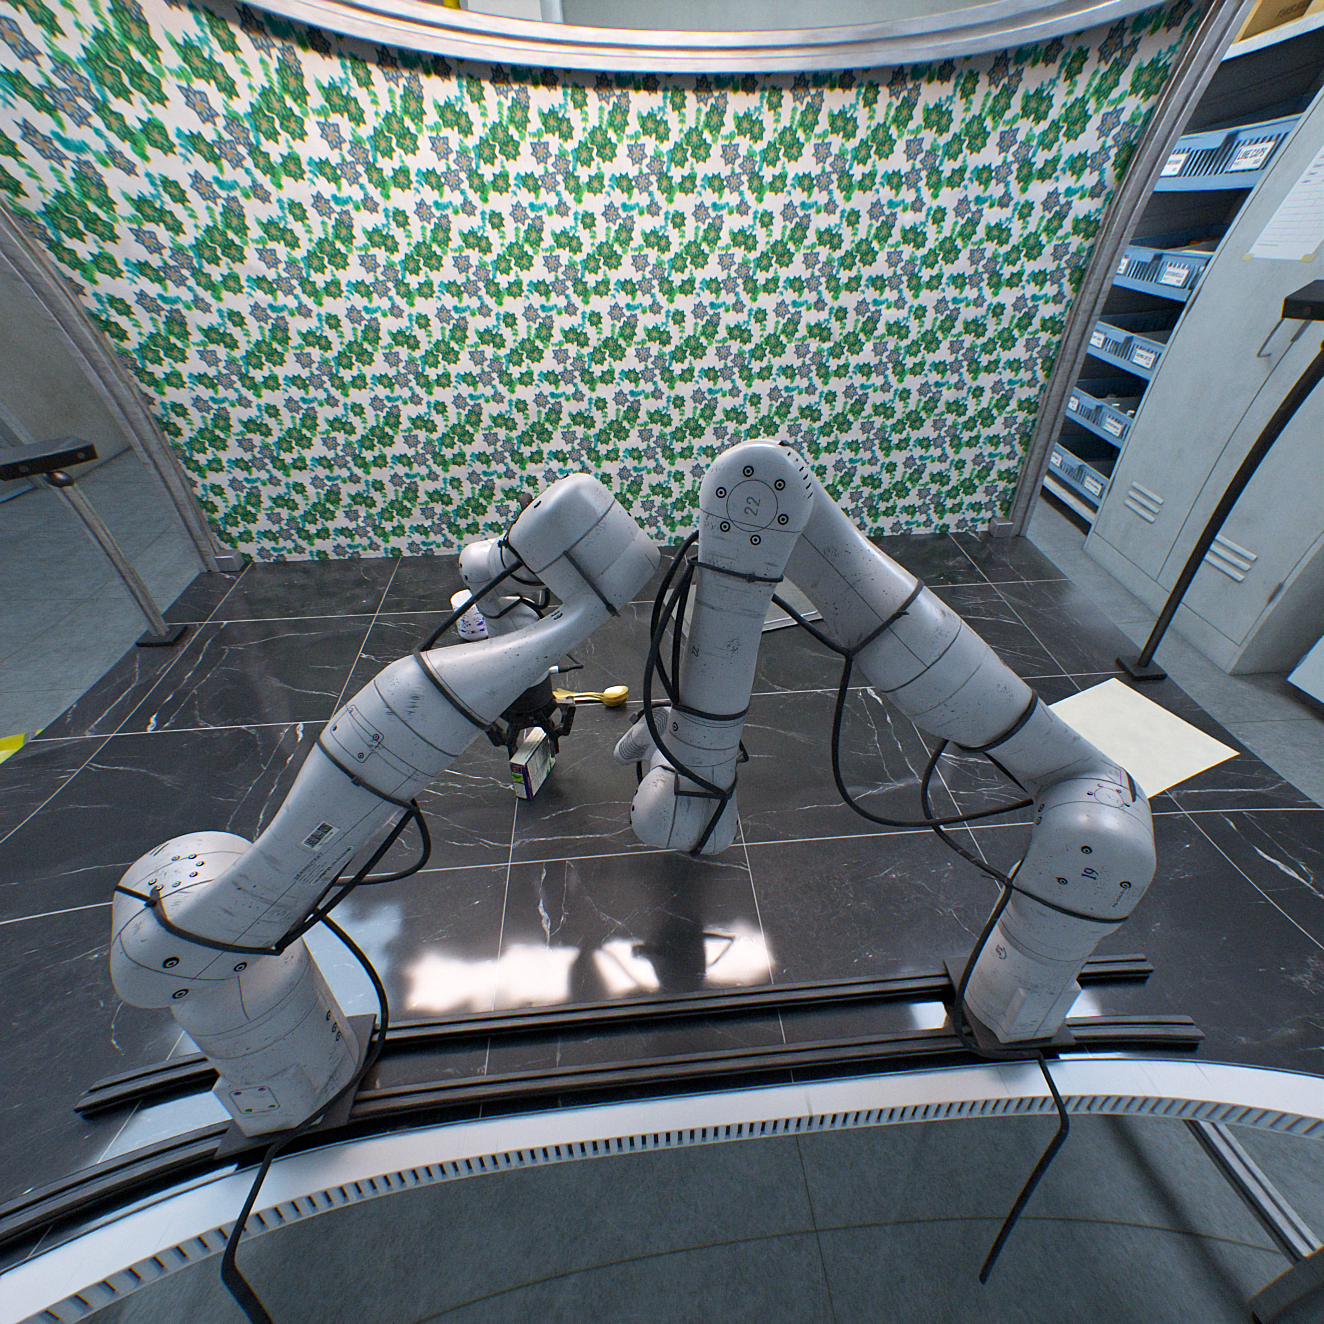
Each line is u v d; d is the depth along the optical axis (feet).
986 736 2.057
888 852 3.330
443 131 4.031
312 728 3.974
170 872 1.839
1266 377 8.279
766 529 1.839
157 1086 2.542
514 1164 2.461
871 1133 4.846
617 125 4.077
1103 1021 2.666
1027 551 5.609
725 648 1.997
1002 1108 2.589
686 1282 4.296
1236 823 3.493
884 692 2.068
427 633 4.697
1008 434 5.405
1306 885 3.249
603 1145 2.454
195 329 4.487
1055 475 12.619
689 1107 2.488
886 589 1.996
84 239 4.262
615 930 3.006
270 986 2.048
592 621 1.908
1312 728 8.060
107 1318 4.493
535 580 2.406
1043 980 2.357
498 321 4.596
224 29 3.857
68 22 3.893
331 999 2.339
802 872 3.238
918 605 1.965
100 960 2.944
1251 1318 4.503
